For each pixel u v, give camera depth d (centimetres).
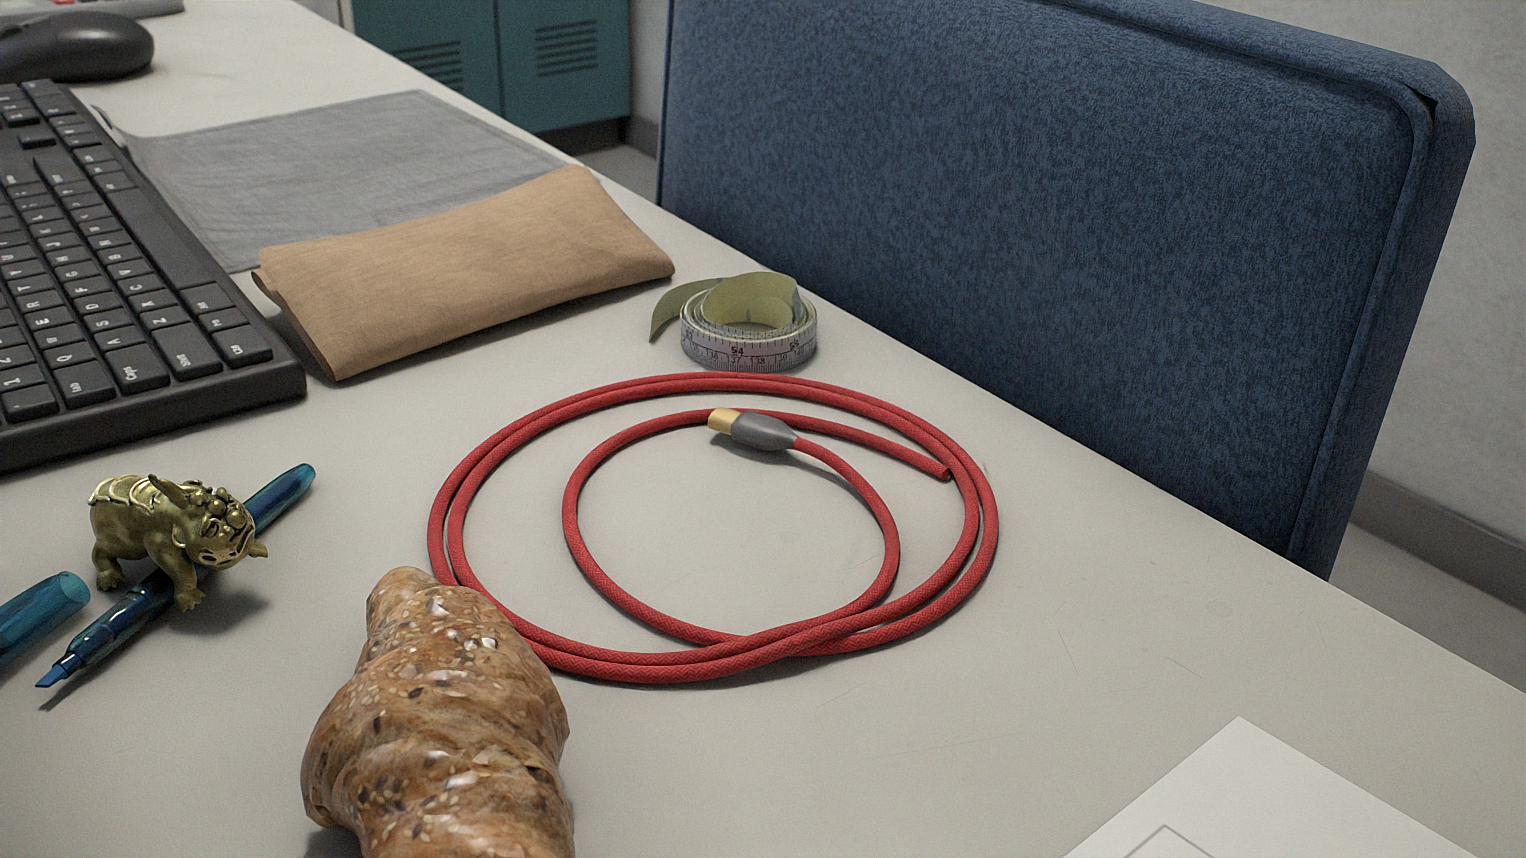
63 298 58.4
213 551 41.7
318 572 44.9
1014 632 43.0
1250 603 44.5
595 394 54.8
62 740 38.1
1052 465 51.6
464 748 32.2
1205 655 42.2
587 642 42.1
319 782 33.5
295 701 39.6
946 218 58.5
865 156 61.6
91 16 90.7
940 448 51.5
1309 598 44.8
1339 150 44.1
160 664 40.9
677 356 58.6
